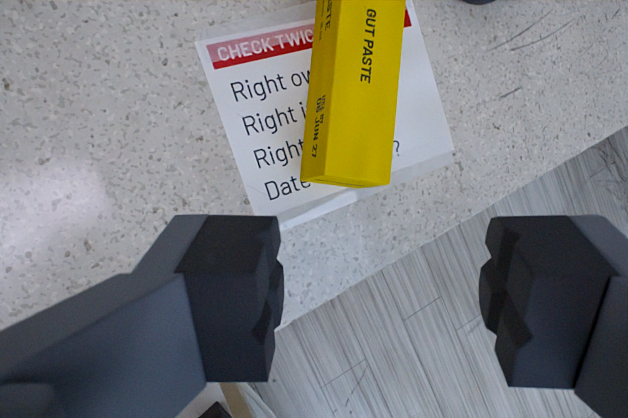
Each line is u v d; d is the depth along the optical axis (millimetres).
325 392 1258
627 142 1727
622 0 380
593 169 1658
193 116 250
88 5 231
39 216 222
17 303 219
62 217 226
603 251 53
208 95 253
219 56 254
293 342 1224
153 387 51
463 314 1435
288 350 1218
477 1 315
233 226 61
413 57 302
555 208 1586
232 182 257
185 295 52
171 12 246
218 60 254
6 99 217
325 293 278
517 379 57
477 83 323
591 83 366
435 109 309
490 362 1475
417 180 304
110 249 234
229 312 54
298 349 1229
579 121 361
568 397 1605
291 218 269
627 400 50
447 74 313
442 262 1406
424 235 305
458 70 317
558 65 353
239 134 258
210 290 53
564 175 1603
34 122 222
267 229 61
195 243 57
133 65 238
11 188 218
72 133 228
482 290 69
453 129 315
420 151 303
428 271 1387
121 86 236
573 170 1620
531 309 52
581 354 55
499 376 1488
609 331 50
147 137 241
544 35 347
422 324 1378
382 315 1326
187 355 55
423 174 305
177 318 52
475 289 1453
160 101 243
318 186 276
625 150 1723
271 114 266
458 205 316
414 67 302
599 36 370
